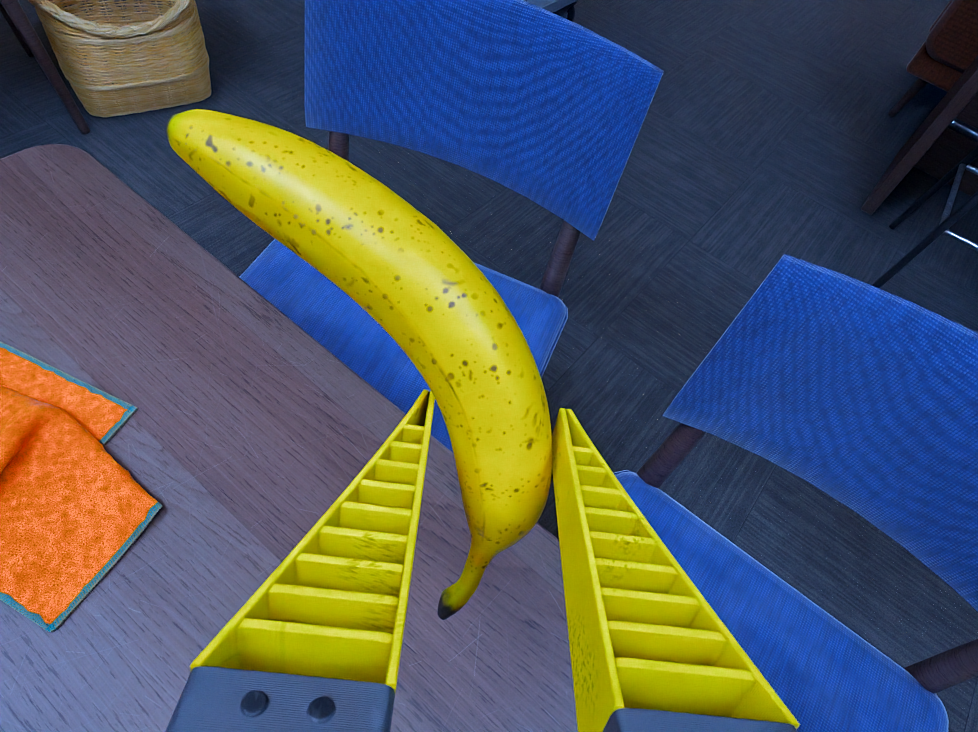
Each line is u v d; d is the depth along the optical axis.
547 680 0.394
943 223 1.545
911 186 2.147
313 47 0.820
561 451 0.196
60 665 0.359
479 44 0.785
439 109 0.857
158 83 1.683
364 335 0.849
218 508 0.423
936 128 1.763
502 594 0.420
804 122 2.279
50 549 0.388
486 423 0.184
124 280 0.517
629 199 1.865
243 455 0.447
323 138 1.804
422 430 0.185
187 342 0.493
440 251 0.180
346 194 0.174
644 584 0.154
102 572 0.387
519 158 0.857
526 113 0.814
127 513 0.406
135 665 0.364
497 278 0.960
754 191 1.987
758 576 0.750
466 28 0.777
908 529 0.648
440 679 0.385
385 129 0.896
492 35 0.772
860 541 1.329
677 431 0.739
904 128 2.369
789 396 0.633
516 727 0.377
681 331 1.594
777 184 2.029
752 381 0.637
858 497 0.665
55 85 1.537
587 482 0.184
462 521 0.445
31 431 0.416
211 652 0.115
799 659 0.696
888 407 0.593
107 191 0.570
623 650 0.139
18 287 0.497
